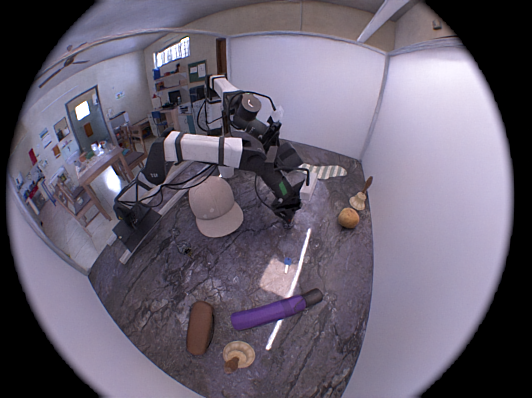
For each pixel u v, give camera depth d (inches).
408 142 13.80
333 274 16.44
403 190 14.29
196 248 18.84
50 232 41.01
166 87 114.69
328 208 24.08
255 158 13.60
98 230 55.15
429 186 9.16
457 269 3.32
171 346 9.60
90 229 54.41
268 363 9.44
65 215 57.05
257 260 18.08
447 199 6.29
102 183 84.54
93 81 56.31
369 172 28.14
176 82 108.66
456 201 5.10
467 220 3.54
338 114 31.14
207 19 58.51
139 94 116.71
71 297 4.88
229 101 16.46
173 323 11.68
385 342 6.62
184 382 6.49
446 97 4.67
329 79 26.36
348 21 36.29
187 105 103.29
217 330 11.92
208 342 10.25
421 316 4.71
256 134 17.99
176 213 22.81
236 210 22.87
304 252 18.80
